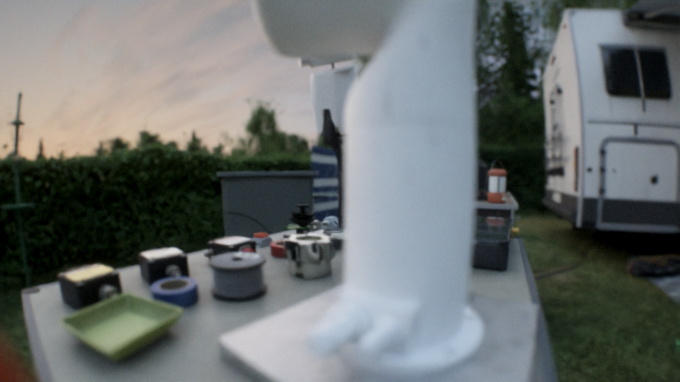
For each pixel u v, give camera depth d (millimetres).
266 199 1412
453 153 166
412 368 160
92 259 1969
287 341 205
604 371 886
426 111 161
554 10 7644
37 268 1571
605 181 2152
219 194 3185
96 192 2009
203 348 210
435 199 166
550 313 1532
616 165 2078
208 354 203
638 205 1963
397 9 167
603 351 1027
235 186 1359
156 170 2407
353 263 195
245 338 205
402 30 163
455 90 163
